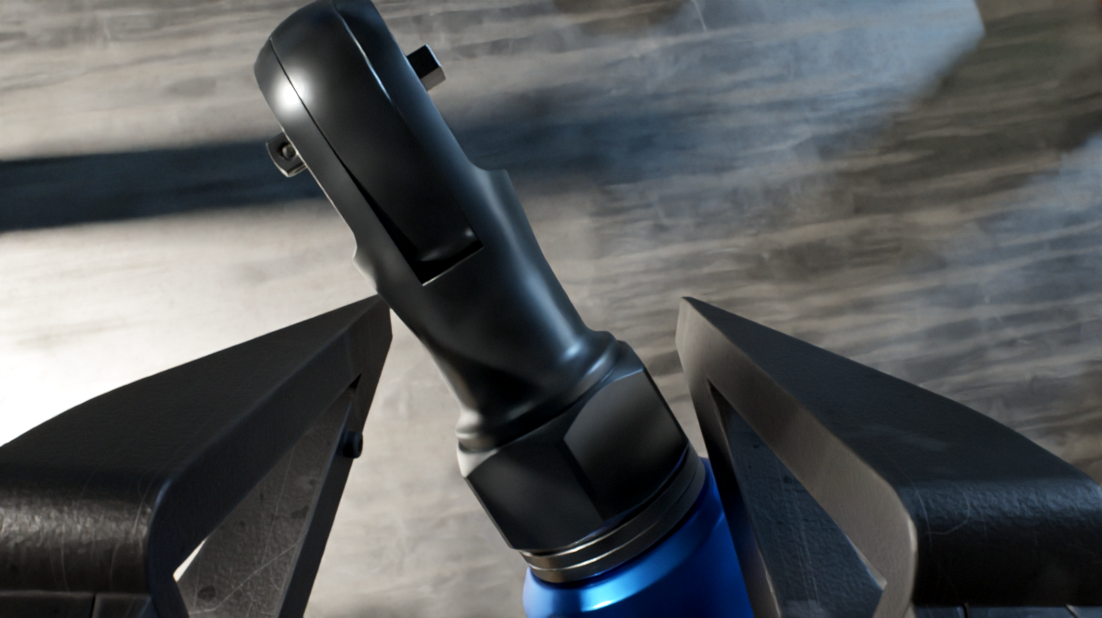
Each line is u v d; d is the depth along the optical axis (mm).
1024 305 484
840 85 503
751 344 116
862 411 91
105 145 467
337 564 432
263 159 471
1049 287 487
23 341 443
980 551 71
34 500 71
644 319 467
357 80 113
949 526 71
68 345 444
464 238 124
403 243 122
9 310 446
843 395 96
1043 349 479
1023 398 473
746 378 112
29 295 448
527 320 126
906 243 486
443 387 453
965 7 519
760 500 115
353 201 119
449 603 432
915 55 510
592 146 485
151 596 72
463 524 440
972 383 473
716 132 492
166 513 73
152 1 485
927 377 472
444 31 493
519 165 480
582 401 124
